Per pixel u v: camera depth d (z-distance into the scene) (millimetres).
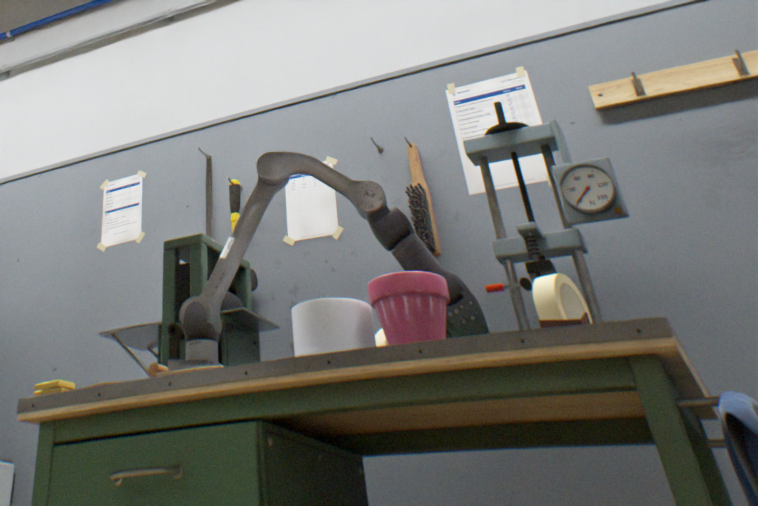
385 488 1922
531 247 1796
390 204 2227
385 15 2528
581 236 1832
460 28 2382
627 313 1858
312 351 1556
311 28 2641
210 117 2666
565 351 1307
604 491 1740
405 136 2223
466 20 2385
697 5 2104
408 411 1699
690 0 2114
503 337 1354
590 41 2184
